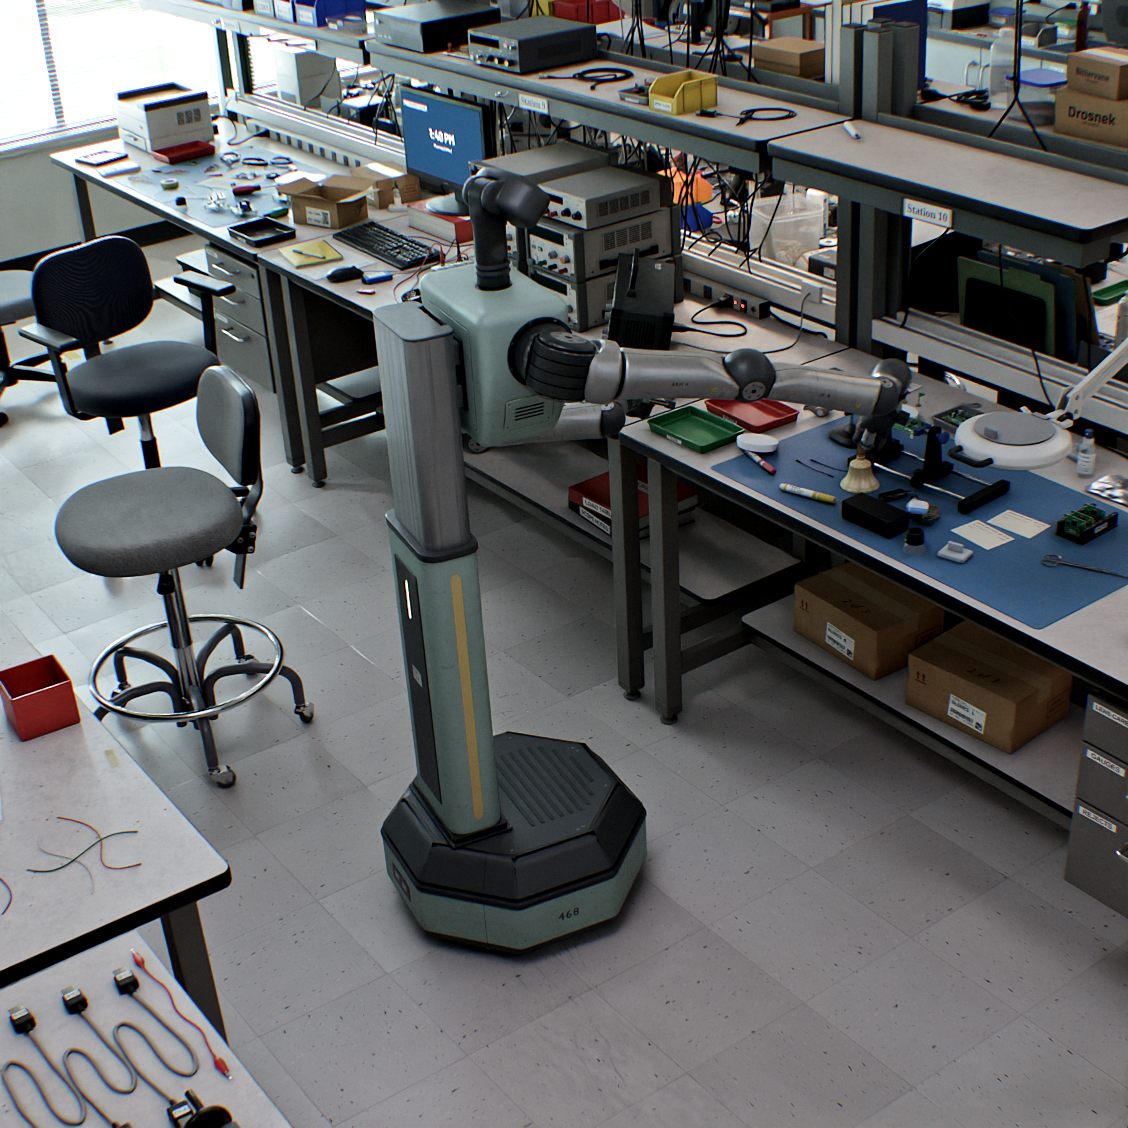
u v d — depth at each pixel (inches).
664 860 148.55
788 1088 123.95
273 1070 128.51
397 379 119.56
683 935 139.72
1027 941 136.24
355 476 221.81
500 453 206.84
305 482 221.10
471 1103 124.51
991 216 130.95
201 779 163.30
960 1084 123.06
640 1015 131.73
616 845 138.05
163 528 152.91
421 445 119.66
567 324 118.02
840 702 168.78
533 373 114.19
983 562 127.38
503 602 190.36
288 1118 124.05
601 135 219.99
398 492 126.68
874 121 154.16
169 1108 82.32
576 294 172.56
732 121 156.98
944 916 139.67
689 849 149.70
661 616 160.71
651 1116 122.37
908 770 158.03
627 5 362.05
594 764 144.74
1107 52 145.60
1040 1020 128.24
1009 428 115.41
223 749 167.64
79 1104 83.71
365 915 144.23
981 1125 119.40
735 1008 131.77
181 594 162.17
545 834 136.58
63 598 197.08
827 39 164.37
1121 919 137.72
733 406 155.62
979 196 132.34
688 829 152.24
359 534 207.09
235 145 254.08
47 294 194.44
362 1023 132.63
